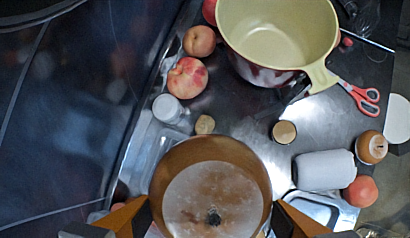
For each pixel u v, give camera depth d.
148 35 0.393
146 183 0.478
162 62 0.453
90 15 0.237
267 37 0.397
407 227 1.028
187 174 0.101
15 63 0.164
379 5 0.410
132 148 0.453
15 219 0.207
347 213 0.392
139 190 0.478
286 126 0.391
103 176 0.404
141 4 0.330
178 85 0.420
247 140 0.457
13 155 0.188
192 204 0.100
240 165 0.103
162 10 0.402
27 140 0.204
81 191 0.340
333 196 0.405
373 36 0.439
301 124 0.443
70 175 0.301
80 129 0.300
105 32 0.279
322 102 0.442
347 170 0.333
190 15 0.493
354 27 0.441
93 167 0.361
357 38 0.453
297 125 0.444
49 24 0.185
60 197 0.285
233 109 0.472
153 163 0.483
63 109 0.253
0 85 0.156
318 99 0.444
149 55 0.426
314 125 0.438
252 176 0.102
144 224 0.103
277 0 0.340
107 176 0.419
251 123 0.461
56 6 0.077
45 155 0.239
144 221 0.103
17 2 0.072
